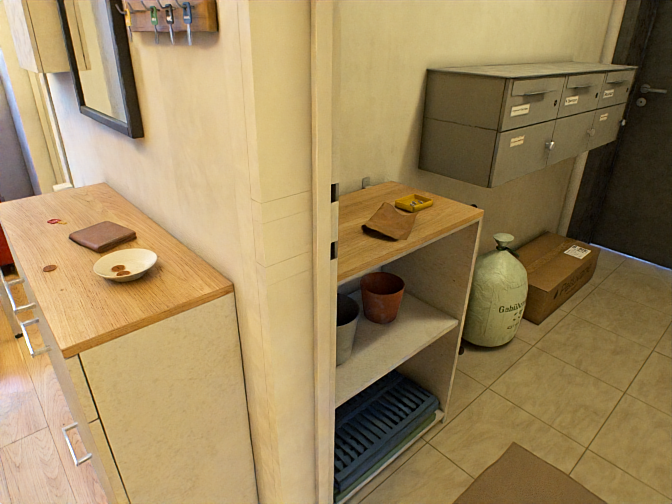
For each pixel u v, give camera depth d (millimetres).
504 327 1888
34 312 1081
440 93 1431
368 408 1486
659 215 2642
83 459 1029
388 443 1371
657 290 2467
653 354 1965
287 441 826
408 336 1321
